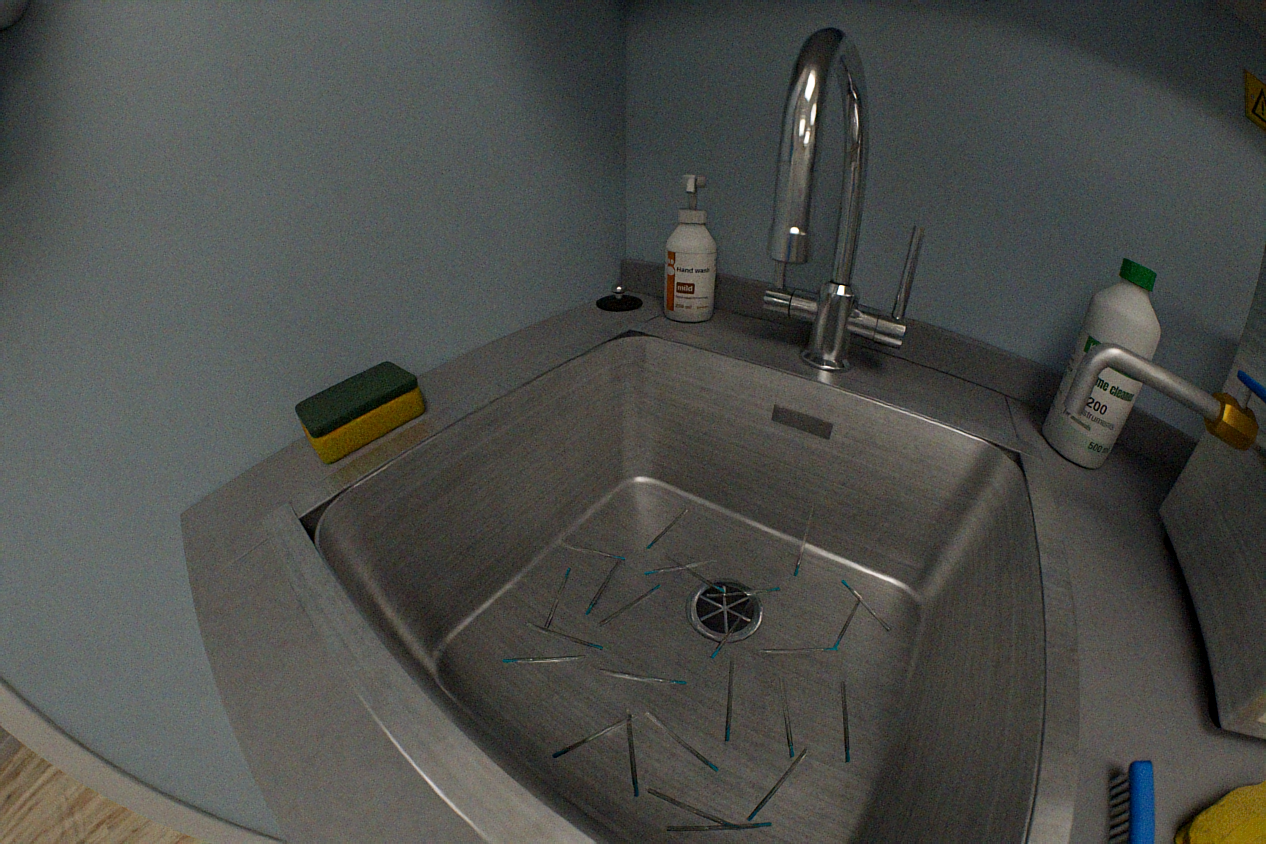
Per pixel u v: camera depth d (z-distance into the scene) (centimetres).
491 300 42.6
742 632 36.0
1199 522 12.6
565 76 37.4
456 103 29.6
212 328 20.3
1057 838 6.3
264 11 12.1
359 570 24.9
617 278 59.0
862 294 43.2
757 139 40.8
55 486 10.2
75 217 7.8
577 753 26.9
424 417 31.5
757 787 24.4
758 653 34.3
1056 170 23.8
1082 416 24.5
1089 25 12.4
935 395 35.5
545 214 44.1
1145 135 14.8
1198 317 18.0
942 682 23.7
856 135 26.9
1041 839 6.6
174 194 14.1
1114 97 15.2
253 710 11.4
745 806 23.2
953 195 32.0
